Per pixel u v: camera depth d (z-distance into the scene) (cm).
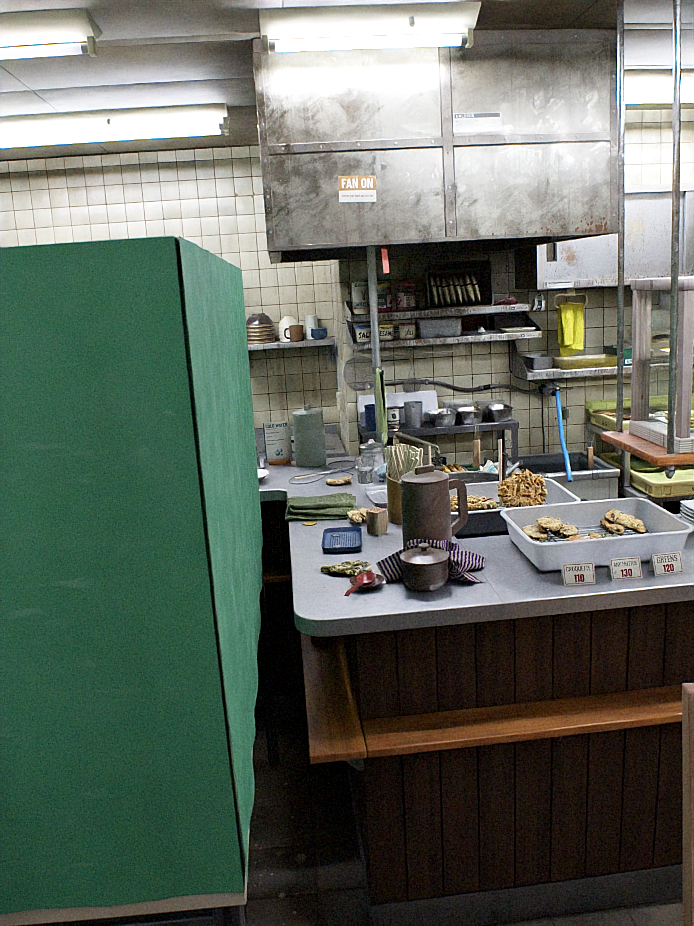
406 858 190.9
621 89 215.6
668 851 197.3
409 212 251.9
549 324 396.1
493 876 194.1
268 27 218.1
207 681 93.5
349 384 388.2
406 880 192.3
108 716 93.4
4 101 288.9
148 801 96.5
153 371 85.3
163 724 94.6
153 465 87.6
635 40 259.9
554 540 192.7
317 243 251.5
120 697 93.0
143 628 91.7
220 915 102.6
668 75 303.1
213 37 233.9
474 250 379.8
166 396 86.0
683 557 181.8
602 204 256.7
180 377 85.6
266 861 225.1
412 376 395.5
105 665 92.0
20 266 81.6
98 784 95.1
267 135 243.1
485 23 235.5
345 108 243.4
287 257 372.8
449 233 254.1
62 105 302.5
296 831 237.3
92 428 86.0
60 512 87.6
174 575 90.5
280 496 266.8
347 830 236.5
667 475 207.3
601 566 179.7
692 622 183.5
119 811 96.2
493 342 395.5
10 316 82.6
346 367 388.5
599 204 256.7
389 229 252.5
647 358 226.6
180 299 84.5
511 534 196.7
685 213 356.0
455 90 245.1
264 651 262.6
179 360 85.2
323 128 244.1
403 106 244.8
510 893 195.3
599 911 198.6
